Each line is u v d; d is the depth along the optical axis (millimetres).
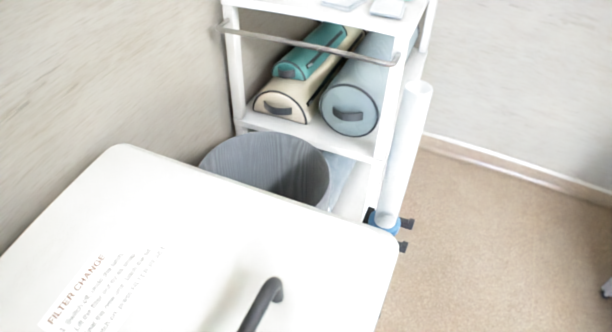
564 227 1401
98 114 580
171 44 699
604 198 1479
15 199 464
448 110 1530
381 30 697
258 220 369
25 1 388
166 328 287
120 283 311
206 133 931
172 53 712
